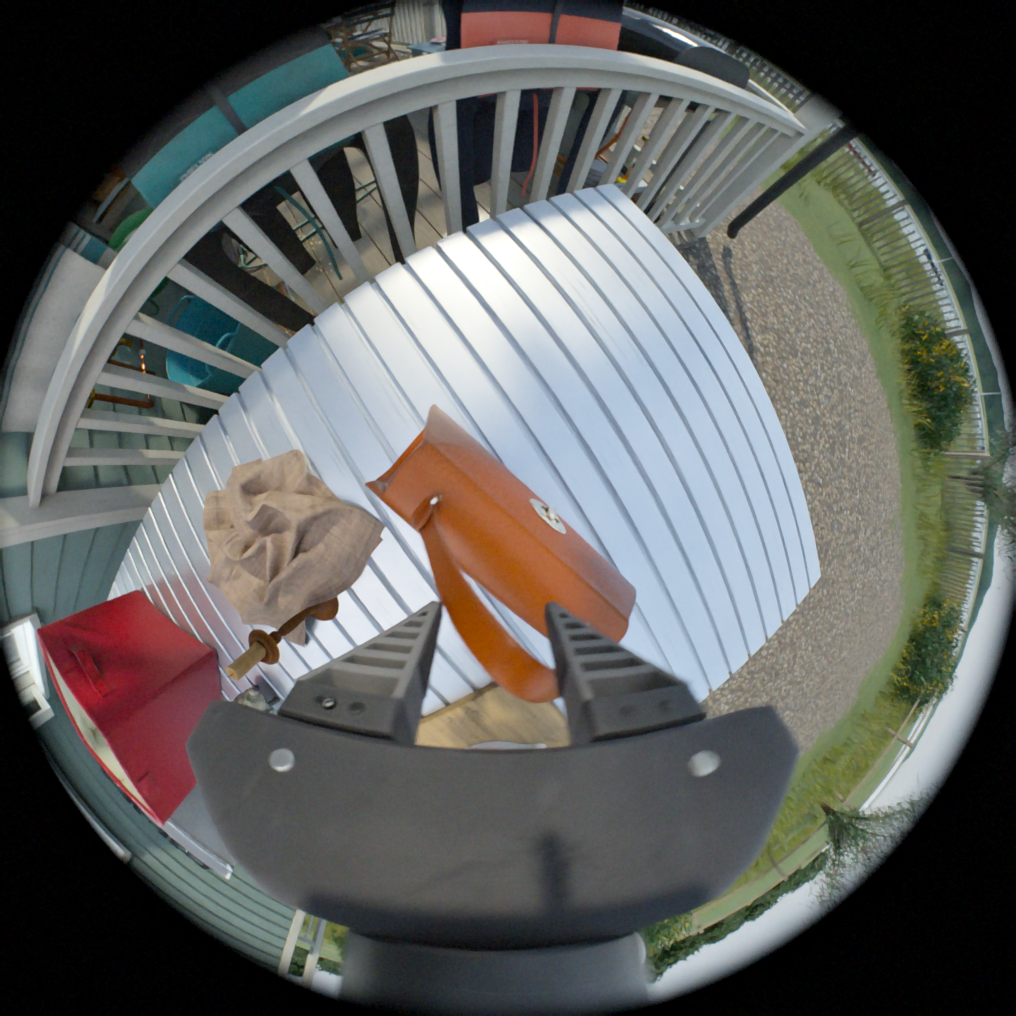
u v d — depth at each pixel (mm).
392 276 337
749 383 384
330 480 357
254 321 452
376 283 347
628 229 348
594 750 51
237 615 363
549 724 391
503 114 264
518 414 373
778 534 412
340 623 387
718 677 429
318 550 356
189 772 226
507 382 362
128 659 207
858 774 2088
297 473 348
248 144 115
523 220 339
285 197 301
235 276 379
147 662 233
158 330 269
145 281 174
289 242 467
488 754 51
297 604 361
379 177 319
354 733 61
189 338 357
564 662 94
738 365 380
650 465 383
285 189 284
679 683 76
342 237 411
